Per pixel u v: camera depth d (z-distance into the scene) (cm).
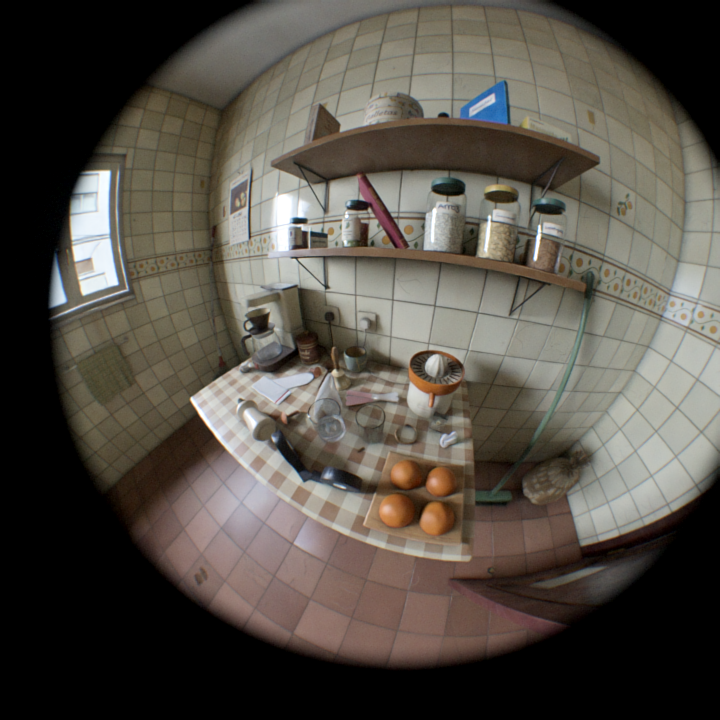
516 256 41.7
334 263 57.4
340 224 51.2
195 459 42.0
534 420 61.3
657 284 23.1
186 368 67.2
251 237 63.3
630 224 22.7
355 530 16.1
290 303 58.3
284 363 58.2
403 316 58.3
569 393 51.5
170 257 48.6
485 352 55.6
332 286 61.1
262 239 61.8
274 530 31.9
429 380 39.5
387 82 25.6
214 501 28.7
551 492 41.3
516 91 18.3
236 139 41.4
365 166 38.1
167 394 48.6
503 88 13.3
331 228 52.5
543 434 63.4
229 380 43.0
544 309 44.5
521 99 19.4
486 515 49.7
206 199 60.3
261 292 52.6
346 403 46.0
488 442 73.9
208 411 28.8
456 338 56.4
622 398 40.1
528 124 15.9
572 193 28.4
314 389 50.0
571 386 50.2
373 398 49.0
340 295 61.6
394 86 26.2
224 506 29.8
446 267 48.7
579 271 36.4
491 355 55.2
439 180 27.2
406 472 25.8
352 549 34.3
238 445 24.7
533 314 46.2
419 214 44.6
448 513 18.0
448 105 27.2
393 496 21.6
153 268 38.3
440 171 37.9
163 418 40.8
